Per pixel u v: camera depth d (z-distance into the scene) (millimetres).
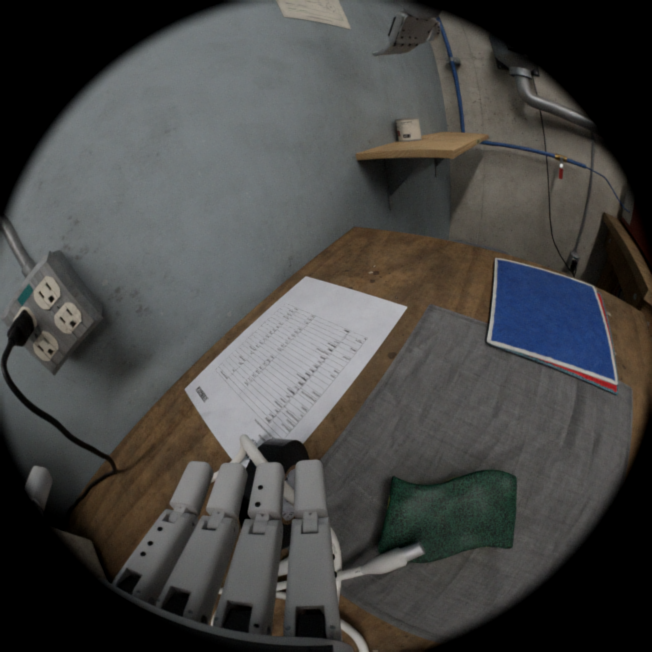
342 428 222
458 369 227
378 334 294
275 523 69
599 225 548
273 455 139
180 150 224
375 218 623
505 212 957
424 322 285
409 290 335
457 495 130
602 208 482
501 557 91
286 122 315
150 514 182
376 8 237
